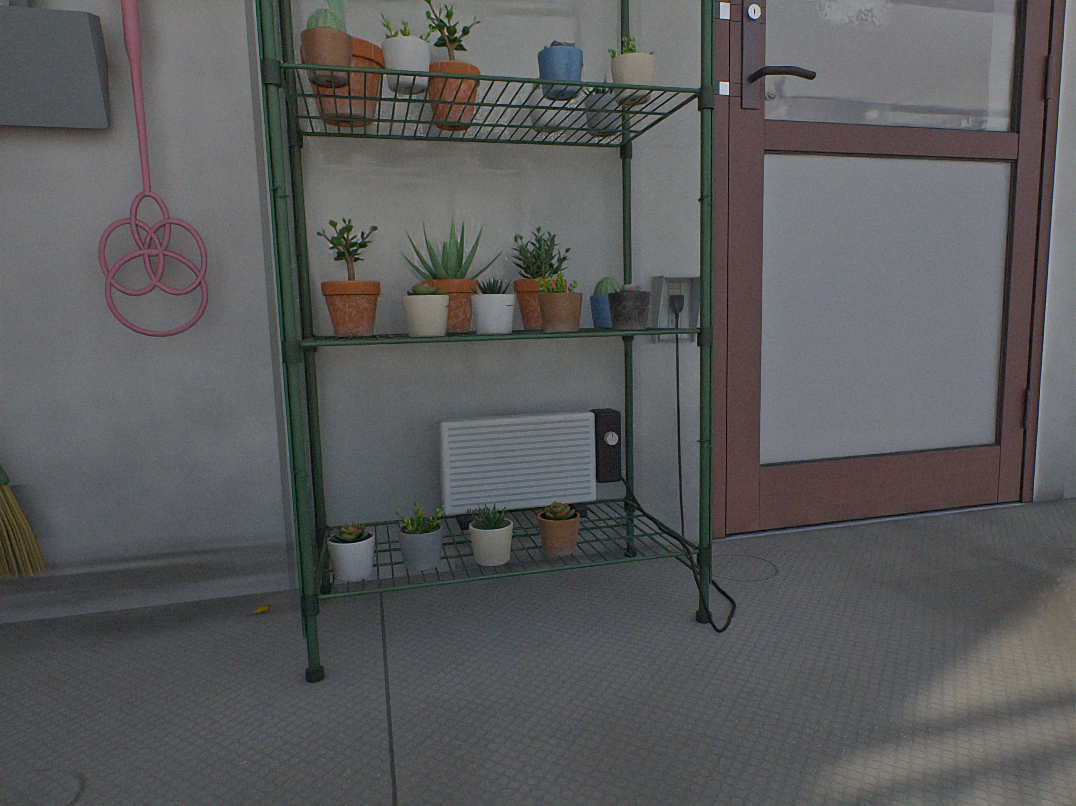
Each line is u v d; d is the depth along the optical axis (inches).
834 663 39.49
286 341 36.42
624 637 43.32
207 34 46.75
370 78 44.35
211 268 48.49
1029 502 70.25
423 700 36.76
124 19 43.65
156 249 45.86
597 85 39.19
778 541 60.48
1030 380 68.44
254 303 49.47
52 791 30.31
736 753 31.69
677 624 44.93
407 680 38.84
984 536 60.39
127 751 33.02
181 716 35.85
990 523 63.92
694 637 43.08
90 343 47.12
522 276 50.88
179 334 48.46
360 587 52.52
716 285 58.54
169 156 47.02
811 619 45.15
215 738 33.87
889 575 52.19
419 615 47.30
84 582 48.73
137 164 46.59
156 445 48.92
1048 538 59.45
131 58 44.09
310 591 38.43
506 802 28.89
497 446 50.47
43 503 47.53
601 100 48.97
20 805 29.47
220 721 35.31
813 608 46.79
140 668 40.98
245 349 49.67
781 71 55.23
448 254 47.12
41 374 46.60
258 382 50.16
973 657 39.76
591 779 30.18
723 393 59.91
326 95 39.76
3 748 33.51
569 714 35.13
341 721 35.03
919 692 36.30
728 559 56.42
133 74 44.23
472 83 46.40
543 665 40.11
